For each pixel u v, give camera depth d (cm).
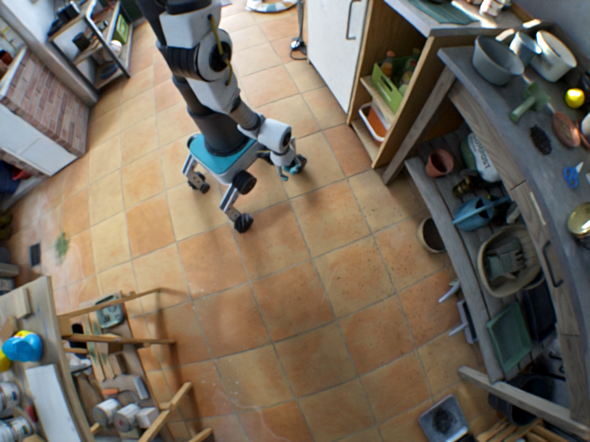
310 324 113.4
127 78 176.1
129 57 180.9
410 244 120.4
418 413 92.9
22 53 89.9
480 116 52.3
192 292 121.8
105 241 133.9
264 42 172.2
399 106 84.8
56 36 106.8
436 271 115.1
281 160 81.2
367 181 132.0
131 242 132.3
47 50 108.0
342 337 110.4
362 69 100.0
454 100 59.5
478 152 86.9
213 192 136.9
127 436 72.7
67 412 38.3
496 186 94.2
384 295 114.3
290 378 105.9
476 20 49.3
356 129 136.4
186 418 100.7
